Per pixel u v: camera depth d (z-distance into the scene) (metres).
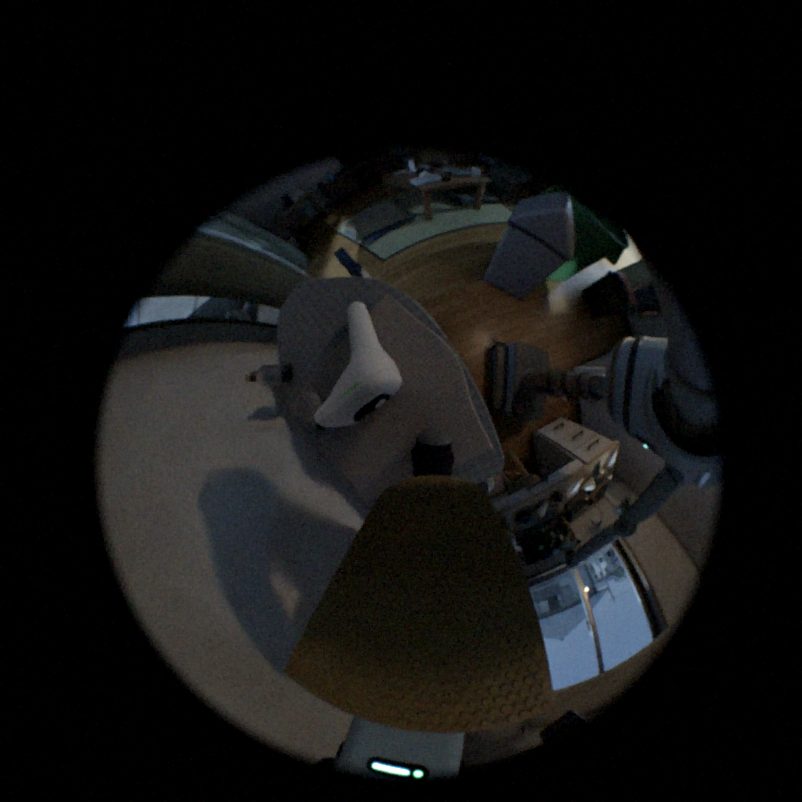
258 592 0.084
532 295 0.344
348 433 0.241
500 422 1.032
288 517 0.212
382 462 0.260
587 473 0.399
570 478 0.447
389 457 0.251
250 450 0.176
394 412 0.209
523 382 0.641
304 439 0.319
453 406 0.188
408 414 0.207
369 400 0.144
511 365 0.653
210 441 0.092
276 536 0.171
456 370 0.161
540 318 0.449
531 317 0.481
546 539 0.585
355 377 0.125
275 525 0.180
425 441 0.181
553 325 0.429
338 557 0.265
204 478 0.073
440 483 0.129
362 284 0.100
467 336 0.746
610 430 0.367
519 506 0.597
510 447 1.117
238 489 0.135
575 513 0.483
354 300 0.118
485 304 0.552
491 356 0.777
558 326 0.409
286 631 0.071
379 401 0.155
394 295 0.112
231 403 0.137
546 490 0.526
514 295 0.406
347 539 0.313
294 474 0.262
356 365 0.122
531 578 0.521
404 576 0.051
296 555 0.187
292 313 0.120
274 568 0.136
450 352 0.150
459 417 0.194
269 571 0.124
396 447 0.238
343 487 0.381
